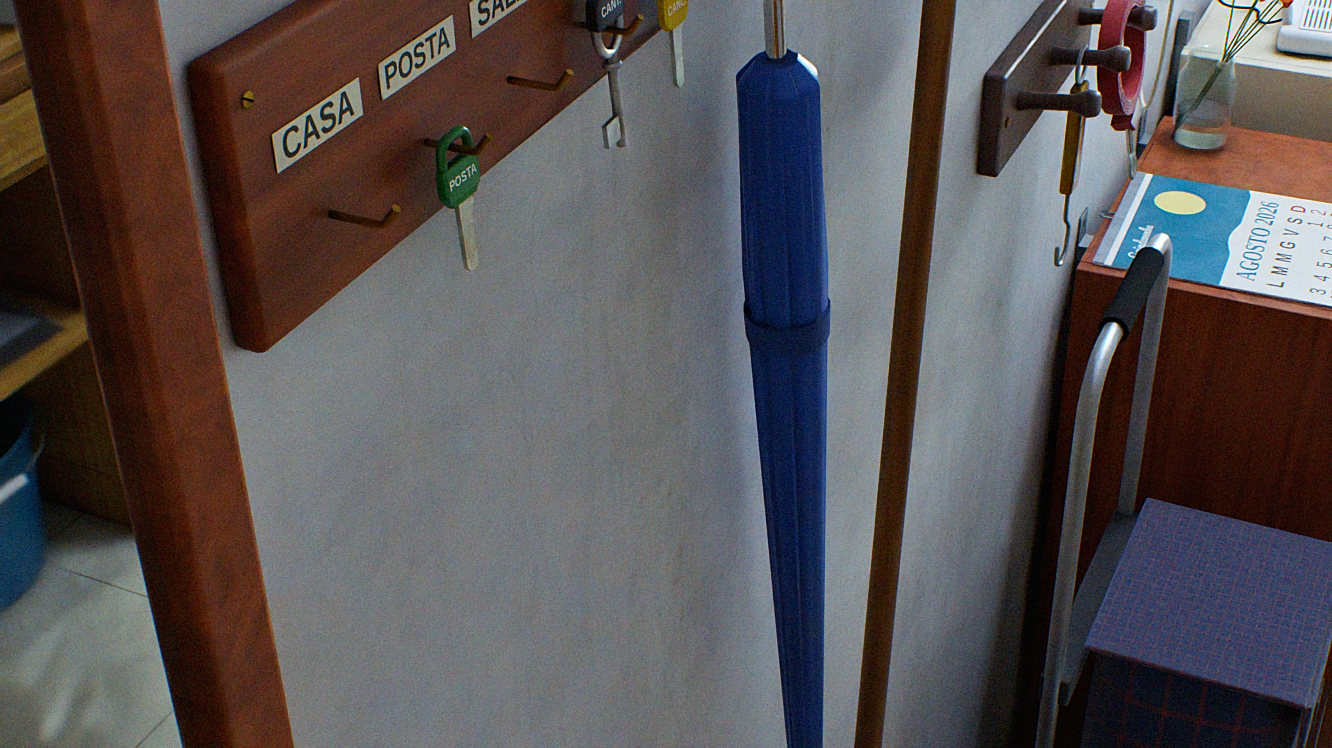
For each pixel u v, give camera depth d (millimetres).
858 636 1484
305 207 611
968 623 1895
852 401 1315
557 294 833
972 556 1837
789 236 958
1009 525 1984
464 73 687
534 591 883
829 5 1083
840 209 1190
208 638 602
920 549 1618
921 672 1737
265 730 646
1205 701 1704
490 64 703
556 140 798
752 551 1180
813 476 1073
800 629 1156
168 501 570
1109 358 1574
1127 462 1922
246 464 637
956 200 1461
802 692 1196
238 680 623
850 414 1318
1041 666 2224
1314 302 1852
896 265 1342
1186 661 1707
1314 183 2081
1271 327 1863
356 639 735
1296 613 1762
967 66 1401
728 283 1032
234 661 618
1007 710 2245
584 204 838
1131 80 1689
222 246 590
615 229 876
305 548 685
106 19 492
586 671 966
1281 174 2101
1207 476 1985
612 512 950
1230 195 2053
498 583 844
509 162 764
